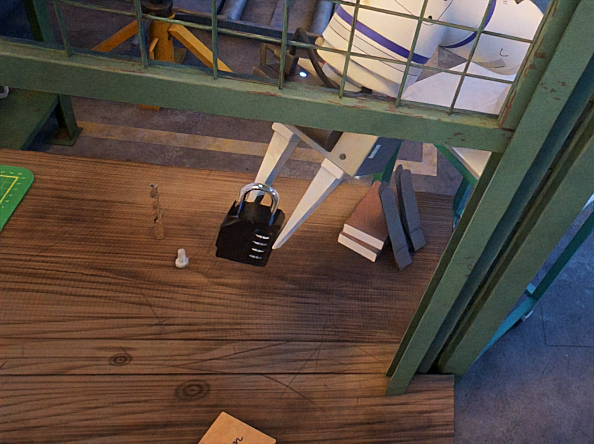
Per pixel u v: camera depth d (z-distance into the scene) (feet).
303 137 1.808
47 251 2.589
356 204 3.265
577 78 1.315
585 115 1.665
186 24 1.152
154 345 2.471
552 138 1.623
